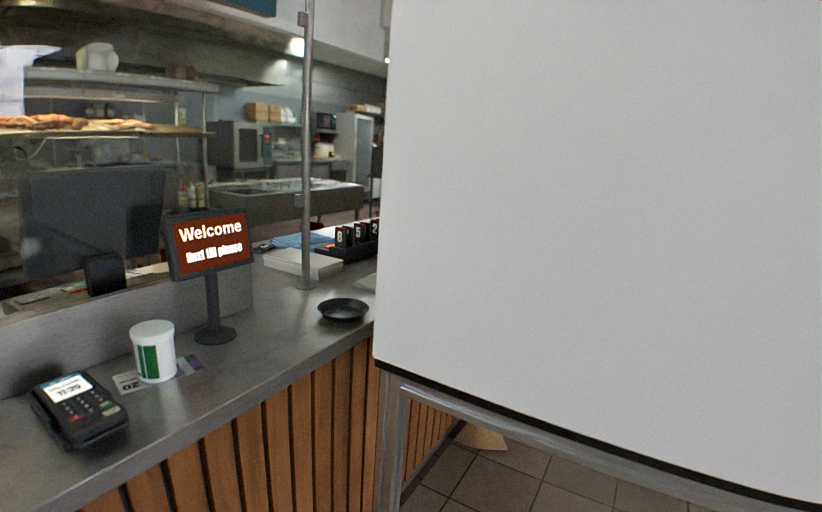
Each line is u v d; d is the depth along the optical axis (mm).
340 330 972
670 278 552
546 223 622
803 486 500
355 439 1134
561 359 655
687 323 551
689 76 488
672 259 546
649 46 503
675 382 574
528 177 621
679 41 484
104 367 733
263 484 834
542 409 689
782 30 421
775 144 456
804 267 465
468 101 641
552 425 693
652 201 544
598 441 657
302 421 910
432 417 1635
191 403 667
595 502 1631
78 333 697
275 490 872
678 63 491
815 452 487
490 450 1915
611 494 1674
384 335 827
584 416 655
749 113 463
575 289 621
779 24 421
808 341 476
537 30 568
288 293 1169
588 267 605
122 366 744
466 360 743
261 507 841
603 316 608
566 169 591
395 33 676
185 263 774
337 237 1468
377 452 932
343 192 4018
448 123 665
